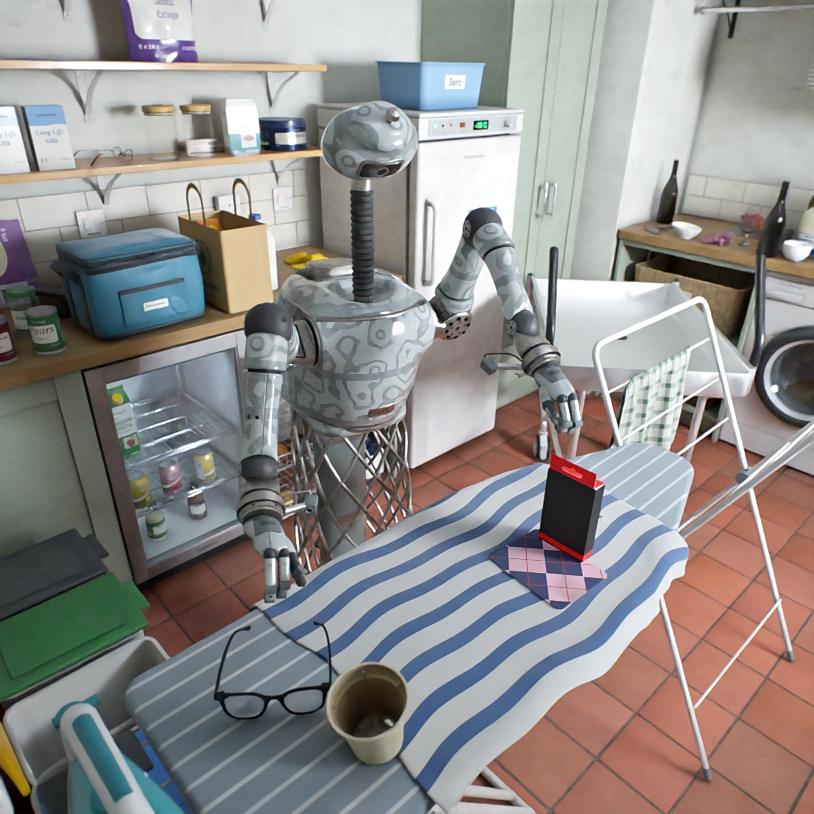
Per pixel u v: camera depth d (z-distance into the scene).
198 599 2.167
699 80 3.161
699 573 2.326
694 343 2.401
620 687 1.894
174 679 0.846
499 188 2.529
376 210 2.439
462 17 2.591
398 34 2.694
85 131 2.043
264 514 0.875
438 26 2.689
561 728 1.773
